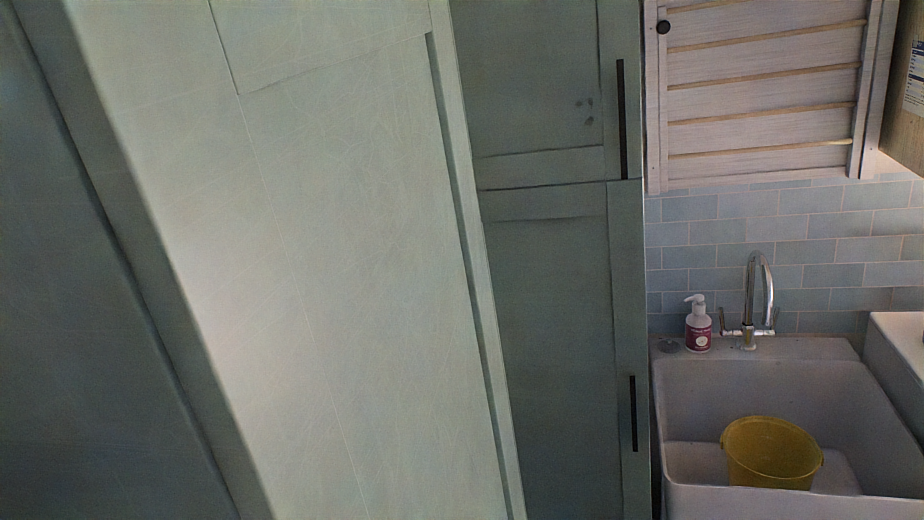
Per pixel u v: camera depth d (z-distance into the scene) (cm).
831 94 138.7
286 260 24.7
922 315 147.3
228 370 20.8
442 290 49.0
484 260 61.6
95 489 25.4
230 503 23.6
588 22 89.7
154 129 17.9
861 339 164.6
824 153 144.8
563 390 122.6
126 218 18.0
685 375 169.3
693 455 172.9
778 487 137.5
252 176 22.7
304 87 28.4
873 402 146.1
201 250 19.7
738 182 152.2
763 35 134.1
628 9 86.8
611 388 119.2
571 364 119.1
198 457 22.4
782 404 164.6
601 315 112.2
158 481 23.8
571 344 117.0
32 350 22.1
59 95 16.5
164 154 18.3
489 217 108.2
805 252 157.7
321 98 30.0
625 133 91.7
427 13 46.0
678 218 162.7
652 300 176.1
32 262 19.8
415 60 44.9
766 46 137.8
